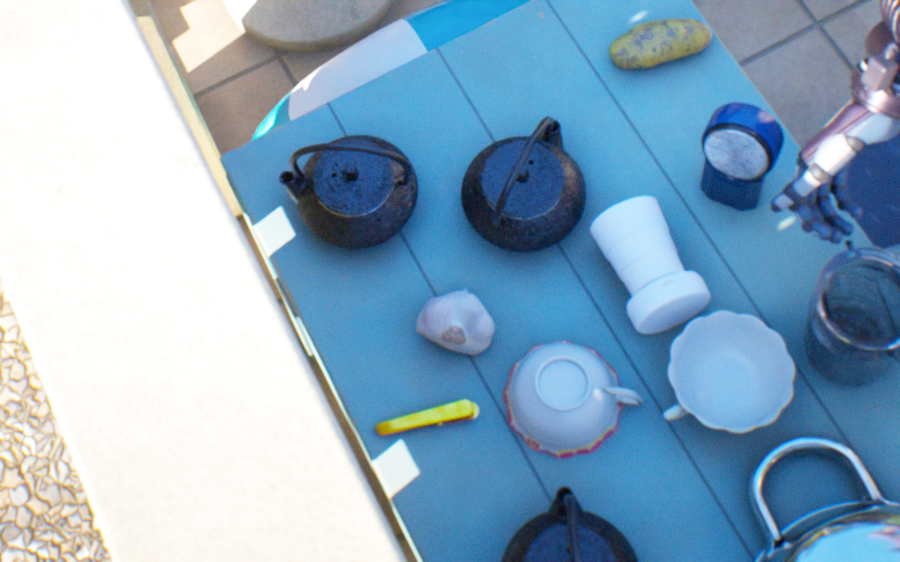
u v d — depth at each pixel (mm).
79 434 983
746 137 1361
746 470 1345
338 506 941
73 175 1077
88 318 1022
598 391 1354
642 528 1331
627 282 1399
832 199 1461
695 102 1528
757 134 1359
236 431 972
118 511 955
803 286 1422
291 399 978
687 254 1450
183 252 1037
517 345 1426
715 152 1388
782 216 1458
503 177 1442
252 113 2182
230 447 967
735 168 1389
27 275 1042
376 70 1684
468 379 1415
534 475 1365
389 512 1882
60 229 1057
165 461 967
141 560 938
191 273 1029
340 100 1577
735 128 1362
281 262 1495
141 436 977
